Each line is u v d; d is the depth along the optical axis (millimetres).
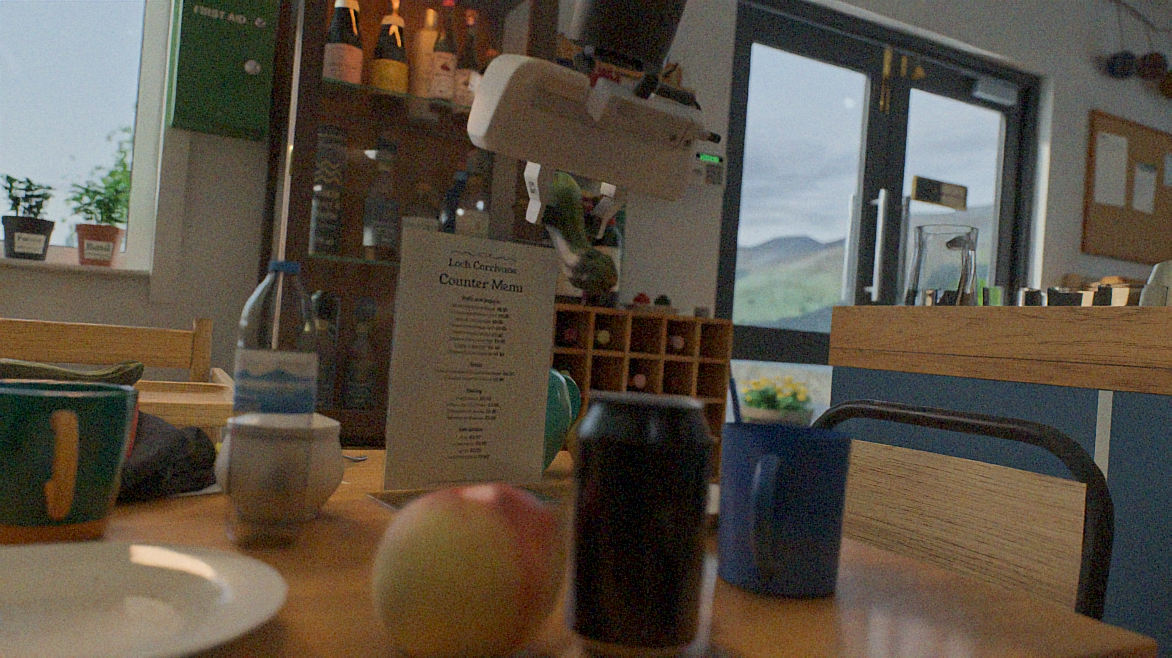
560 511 709
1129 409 989
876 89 3146
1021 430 816
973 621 489
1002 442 1129
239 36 1936
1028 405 1100
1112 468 1001
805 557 507
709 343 2417
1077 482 761
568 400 875
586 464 395
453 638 346
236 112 1936
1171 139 3847
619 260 2216
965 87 3368
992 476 845
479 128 634
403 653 377
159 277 1983
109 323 1945
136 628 372
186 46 1886
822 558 511
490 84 636
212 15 1908
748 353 2903
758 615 470
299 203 1754
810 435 574
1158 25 3803
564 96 651
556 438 851
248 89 1947
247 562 436
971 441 1170
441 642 347
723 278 2846
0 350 1224
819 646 428
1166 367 957
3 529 487
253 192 2080
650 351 2285
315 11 1760
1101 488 748
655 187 720
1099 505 743
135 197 2078
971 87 3379
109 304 1944
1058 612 521
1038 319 1096
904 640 447
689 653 404
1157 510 954
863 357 1355
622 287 2564
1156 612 947
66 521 497
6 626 364
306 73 1754
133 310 1966
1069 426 1050
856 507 987
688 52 2653
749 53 2874
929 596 535
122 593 413
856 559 619
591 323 2142
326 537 567
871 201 3141
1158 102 3817
